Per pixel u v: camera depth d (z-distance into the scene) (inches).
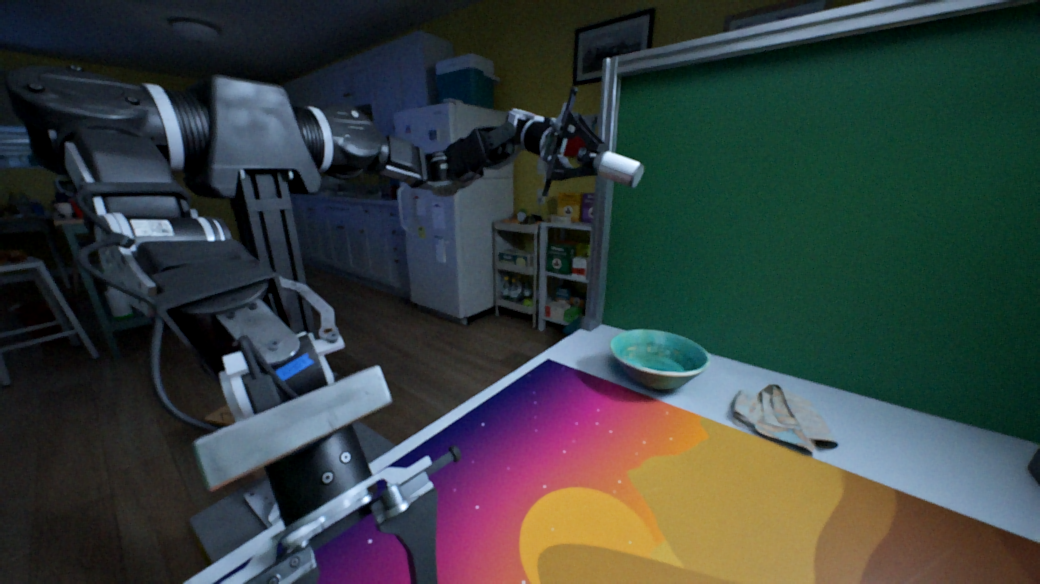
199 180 18.67
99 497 51.20
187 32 118.14
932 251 19.45
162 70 172.37
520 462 17.64
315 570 8.30
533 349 93.73
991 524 14.46
